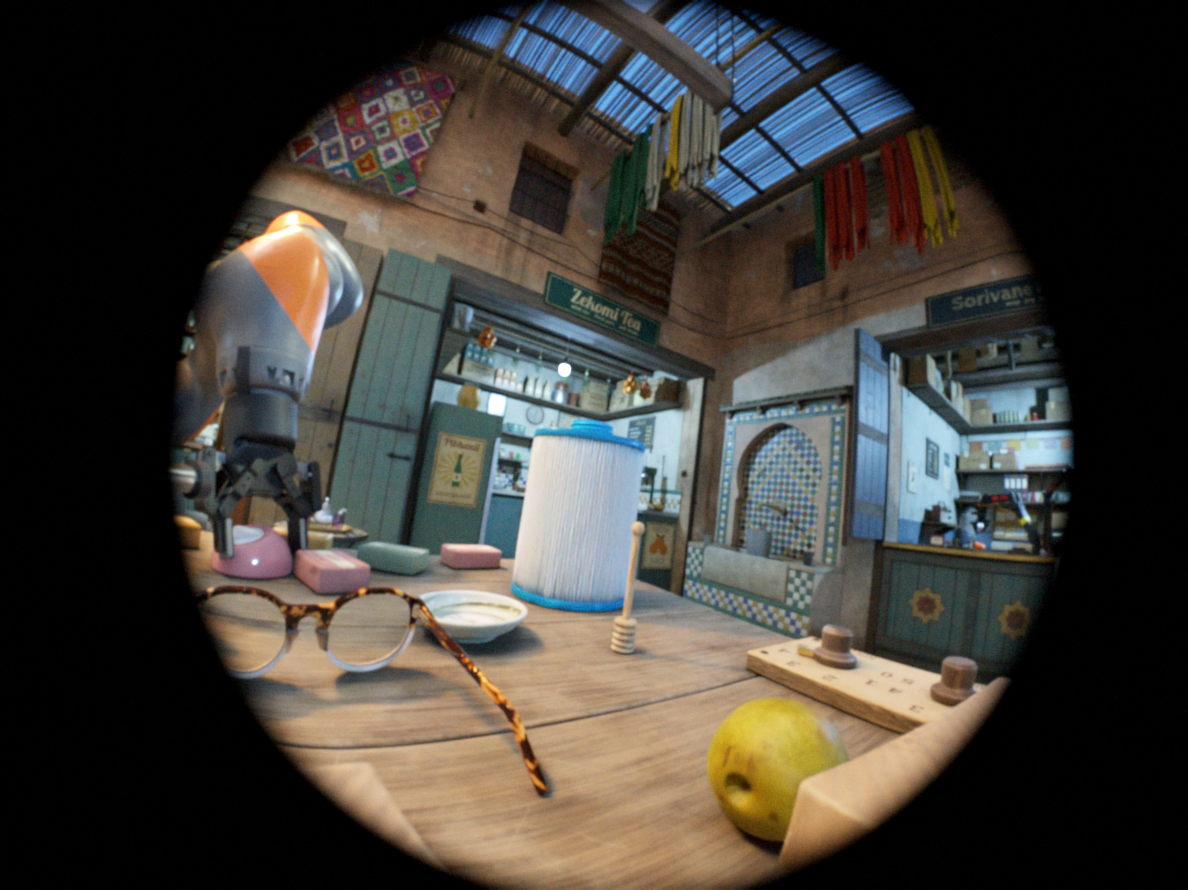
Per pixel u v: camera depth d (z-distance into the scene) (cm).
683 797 15.8
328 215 233.7
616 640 33.3
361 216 245.8
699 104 222.6
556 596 43.8
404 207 261.7
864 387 266.8
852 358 321.0
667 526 407.7
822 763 12.3
